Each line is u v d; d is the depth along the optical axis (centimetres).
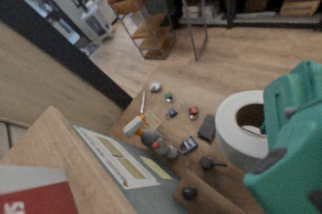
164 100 71.3
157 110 70.0
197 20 218.0
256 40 168.4
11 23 39.6
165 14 194.5
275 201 8.9
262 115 29.1
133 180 21.5
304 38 145.6
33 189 12.1
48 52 48.2
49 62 50.6
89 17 324.2
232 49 176.4
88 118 71.4
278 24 160.9
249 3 171.2
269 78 139.9
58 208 12.2
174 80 75.3
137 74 230.1
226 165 43.6
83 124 70.6
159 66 217.5
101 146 26.6
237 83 151.2
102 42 348.0
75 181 15.3
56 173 15.4
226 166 43.6
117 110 84.0
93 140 26.9
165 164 55.3
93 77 63.6
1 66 42.3
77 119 67.2
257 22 172.0
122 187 17.7
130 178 21.5
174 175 46.3
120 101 81.3
